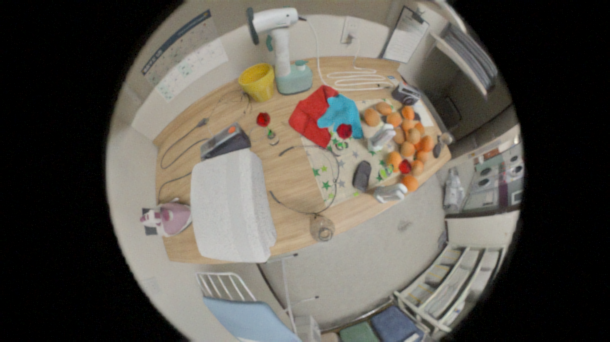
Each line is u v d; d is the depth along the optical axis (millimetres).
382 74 432
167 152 282
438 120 600
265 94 311
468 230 645
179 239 214
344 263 999
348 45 332
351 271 977
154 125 206
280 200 280
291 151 310
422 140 284
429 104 624
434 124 388
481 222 439
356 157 316
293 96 355
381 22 212
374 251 1037
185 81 197
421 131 317
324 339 490
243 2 81
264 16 109
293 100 351
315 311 815
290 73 294
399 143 322
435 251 1013
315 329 598
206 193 173
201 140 299
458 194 969
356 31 263
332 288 917
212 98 321
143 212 108
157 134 250
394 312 567
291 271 953
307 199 284
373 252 1034
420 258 999
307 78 311
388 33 261
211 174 182
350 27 245
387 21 195
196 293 197
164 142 291
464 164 1441
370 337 357
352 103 337
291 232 264
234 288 468
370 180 303
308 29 243
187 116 306
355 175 296
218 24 109
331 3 151
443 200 1210
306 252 1015
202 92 286
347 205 286
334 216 278
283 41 190
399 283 915
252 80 304
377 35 280
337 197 288
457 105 640
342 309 829
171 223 170
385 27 233
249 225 170
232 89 340
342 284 933
